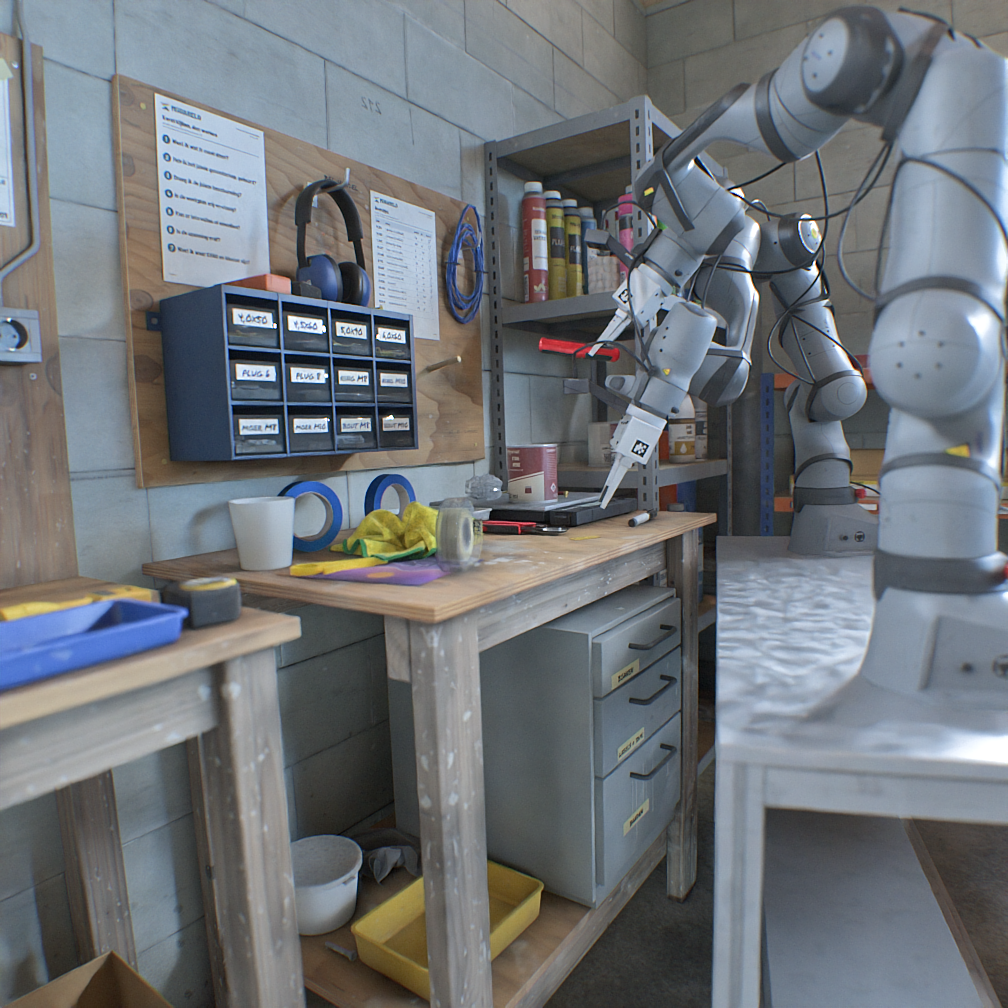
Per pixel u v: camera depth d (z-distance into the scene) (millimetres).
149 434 1132
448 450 1752
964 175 647
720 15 2503
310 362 1244
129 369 1113
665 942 1446
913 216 681
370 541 1112
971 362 611
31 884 1012
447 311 1731
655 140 1831
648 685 1340
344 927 1207
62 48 1008
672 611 1426
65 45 1011
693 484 2610
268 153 1294
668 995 1302
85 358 1062
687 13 2568
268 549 1037
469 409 1815
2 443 957
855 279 2358
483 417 1864
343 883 1178
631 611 1307
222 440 1074
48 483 1009
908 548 713
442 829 860
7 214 947
